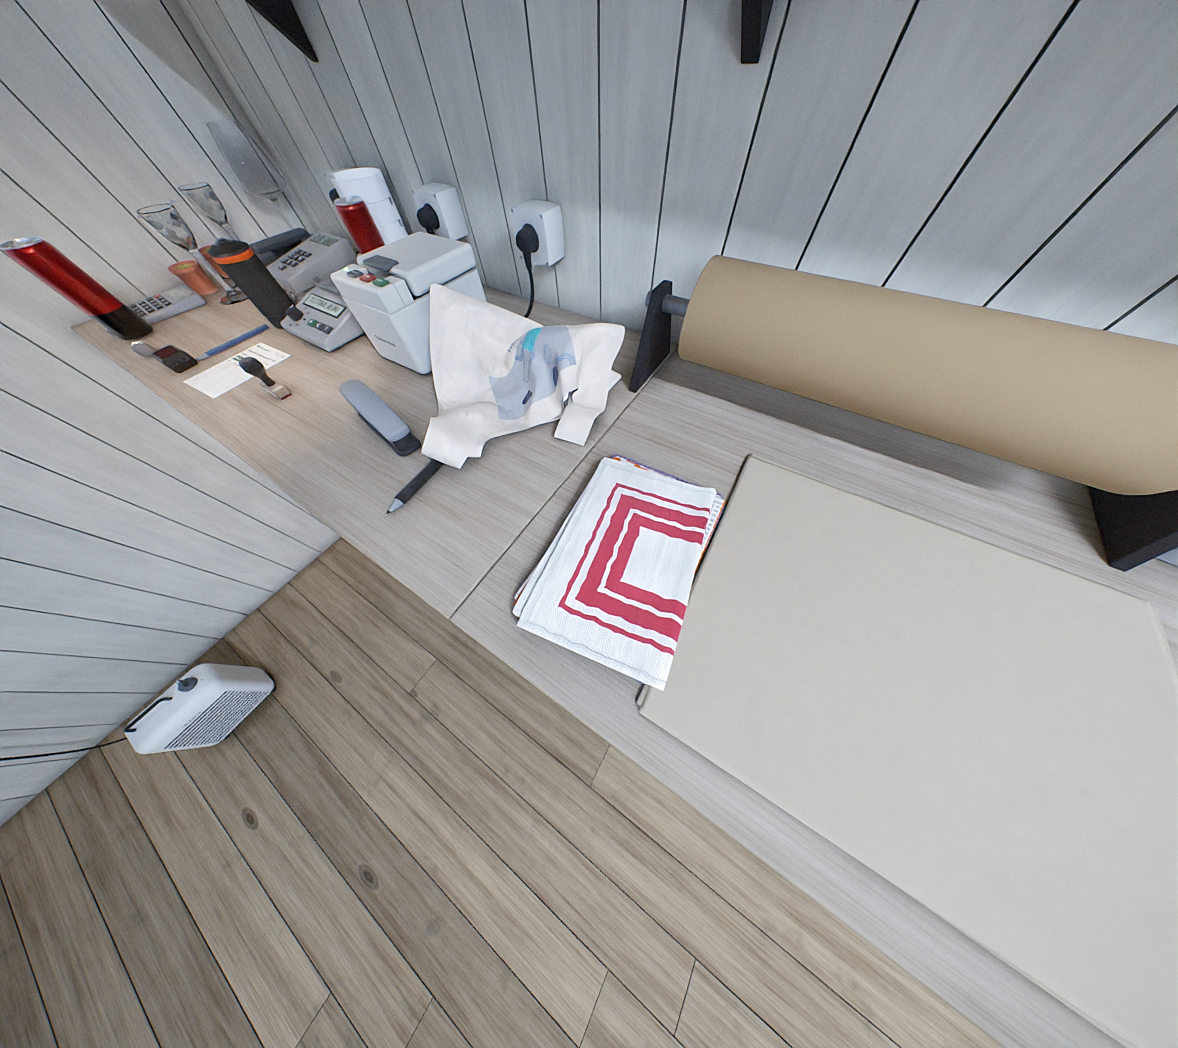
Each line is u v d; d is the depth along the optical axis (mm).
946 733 257
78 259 648
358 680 1096
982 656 286
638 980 740
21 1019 730
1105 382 261
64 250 633
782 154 356
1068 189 283
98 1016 729
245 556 1133
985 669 281
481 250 667
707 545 358
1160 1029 181
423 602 1240
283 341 618
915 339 302
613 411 485
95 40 574
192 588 1045
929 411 325
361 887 830
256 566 1177
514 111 459
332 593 1269
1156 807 230
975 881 213
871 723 262
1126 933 200
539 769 954
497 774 950
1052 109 262
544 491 405
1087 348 265
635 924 786
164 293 708
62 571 811
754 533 360
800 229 392
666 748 259
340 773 962
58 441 720
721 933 775
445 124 522
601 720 270
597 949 766
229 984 752
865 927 206
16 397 662
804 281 337
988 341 284
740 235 426
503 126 480
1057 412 278
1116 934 199
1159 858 217
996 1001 189
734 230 426
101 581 870
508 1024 711
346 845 874
